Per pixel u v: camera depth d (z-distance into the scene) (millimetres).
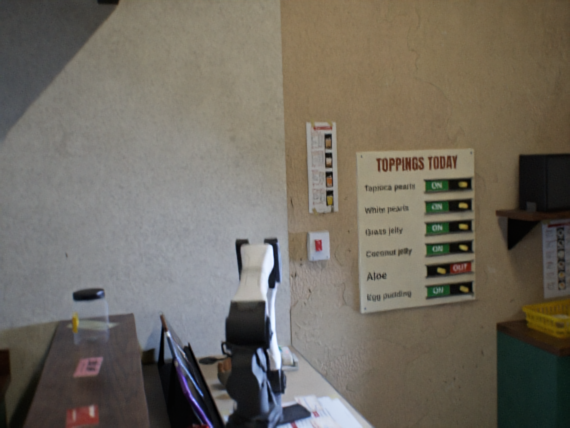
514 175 2126
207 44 1772
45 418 1035
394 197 1975
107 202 1715
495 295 2135
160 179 1756
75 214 1691
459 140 2049
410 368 2049
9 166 1632
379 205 1960
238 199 1831
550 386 1886
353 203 1947
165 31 1733
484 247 2107
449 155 2027
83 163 1689
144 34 1716
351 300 1965
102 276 1724
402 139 1985
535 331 2023
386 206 1968
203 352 1829
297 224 1893
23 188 1646
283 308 1898
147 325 1772
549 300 2208
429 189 2012
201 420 1138
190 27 1754
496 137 2093
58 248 1683
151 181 1749
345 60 1906
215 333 1836
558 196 2001
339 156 1921
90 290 1483
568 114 2179
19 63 1623
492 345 2145
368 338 1993
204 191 1797
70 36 1657
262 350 1007
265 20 1820
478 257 2103
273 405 1051
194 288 1807
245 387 938
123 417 1028
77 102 1673
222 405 1453
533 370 1960
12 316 1659
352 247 1956
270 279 1239
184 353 1597
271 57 1833
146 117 1732
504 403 2120
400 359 2037
